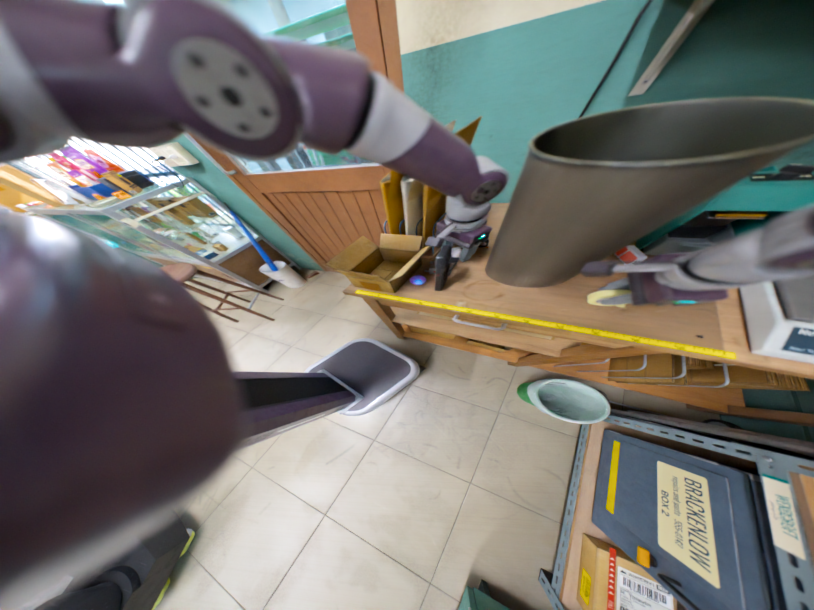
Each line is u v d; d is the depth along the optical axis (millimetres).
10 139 126
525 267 342
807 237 132
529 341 646
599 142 273
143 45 109
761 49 305
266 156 170
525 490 723
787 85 327
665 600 474
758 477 388
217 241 1340
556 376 945
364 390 825
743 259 162
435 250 536
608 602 484
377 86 155
